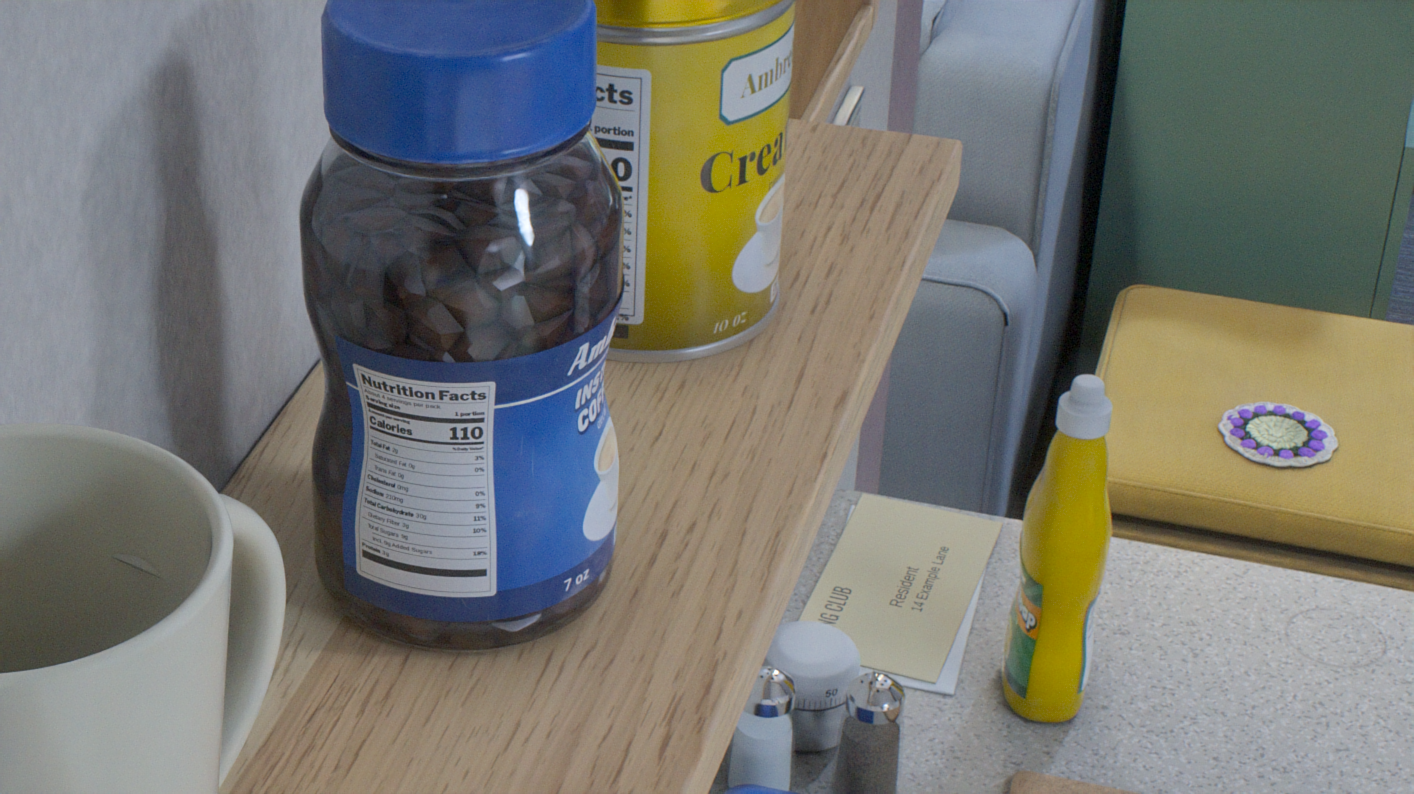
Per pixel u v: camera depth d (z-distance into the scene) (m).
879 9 1.635
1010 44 2.602
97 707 0.445
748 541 0.676
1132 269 3.033
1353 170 2.837
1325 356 2.713
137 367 0.659
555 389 0.608
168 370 0.677
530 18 0.577
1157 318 2.802
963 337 2.598
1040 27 2.628
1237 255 2.959
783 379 0.742
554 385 0.606
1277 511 2.500
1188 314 2.798
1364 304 2.915
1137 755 1.480
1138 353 2.753
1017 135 2.602
